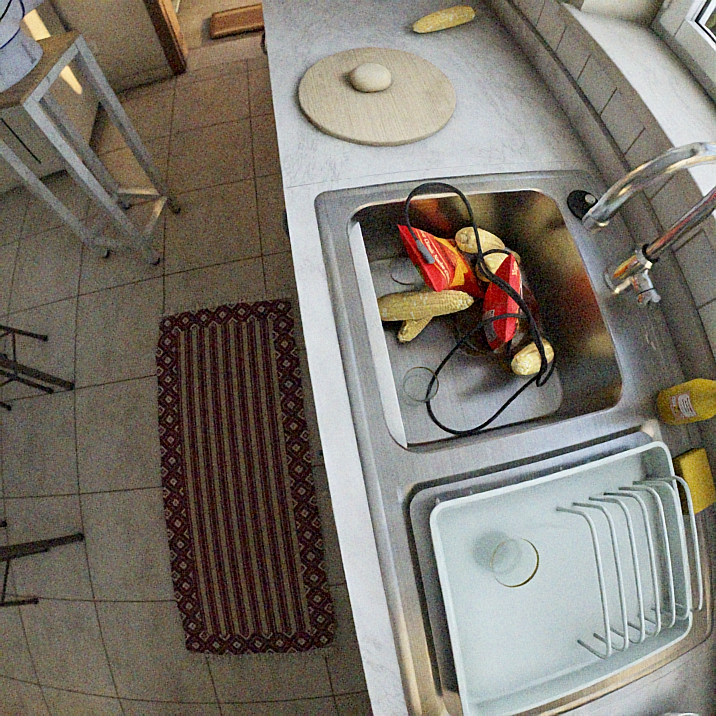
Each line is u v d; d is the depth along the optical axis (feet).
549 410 2.277
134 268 5.244
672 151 0.917
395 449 1.677
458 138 2.176
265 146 5.834
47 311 5.077
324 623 3.948
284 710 3.645
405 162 2.117
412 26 2.539
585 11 1.808
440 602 1.507
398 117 2.156
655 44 1.759
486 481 1.653
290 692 3.721
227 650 3.836
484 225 2.360
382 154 2.134
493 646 1.423
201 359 4.830
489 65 2.402
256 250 5.288
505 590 1.496
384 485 1.635
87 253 5.338
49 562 4.085
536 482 1.501
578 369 2.120
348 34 2.499
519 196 2.125
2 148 3.005
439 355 2.379
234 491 4.379
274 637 3.898
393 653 1.432
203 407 4.658
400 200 2.040
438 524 1.586
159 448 4.546
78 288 5.176
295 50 2.442
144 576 4.097
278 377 4.760
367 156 2.129
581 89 2.080
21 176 3.391
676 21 1.554
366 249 2.402
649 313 1.845
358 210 2.025
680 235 1.387
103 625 3.886
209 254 5.282
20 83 2.398
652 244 1.555
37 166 5.318
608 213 1.162
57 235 5.454
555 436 1.682
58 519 4.256
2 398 4.703
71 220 4.368
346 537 1.581
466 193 2.056
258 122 5.998
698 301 1.629
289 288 5.122
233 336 4.906
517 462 1.659
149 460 4.503
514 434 1.691
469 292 2.239
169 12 5.492
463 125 2.209
